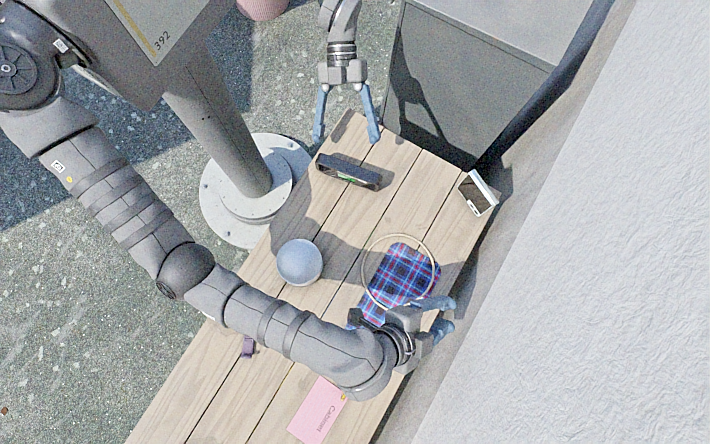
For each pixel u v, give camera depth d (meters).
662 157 0.422
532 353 0.453
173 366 1.612
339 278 0.896
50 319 1.658
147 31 0.631
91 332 1.645
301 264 0.834
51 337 1.641
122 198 0.588
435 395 0.690
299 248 0.842
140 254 0.613
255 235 1.691
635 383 0.287
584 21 1.412
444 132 1.198
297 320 0.581
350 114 0.992
